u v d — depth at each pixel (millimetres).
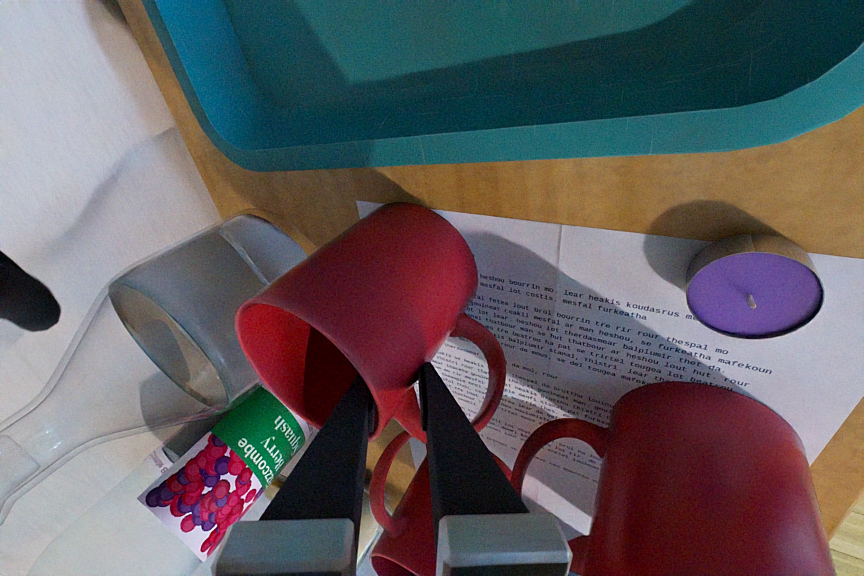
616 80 127
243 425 278
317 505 100
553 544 88
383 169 208
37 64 229
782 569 122
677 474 150
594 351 202
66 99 242
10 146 224
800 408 165
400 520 261
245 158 213
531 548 87
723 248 139
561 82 138
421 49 160
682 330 173
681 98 111
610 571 137
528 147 134
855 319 139
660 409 178
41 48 230
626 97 120
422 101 168
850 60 88
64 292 253
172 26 190
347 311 144
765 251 129
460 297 195
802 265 127
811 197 127
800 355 154
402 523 260
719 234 146
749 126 103
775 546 126
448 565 84
